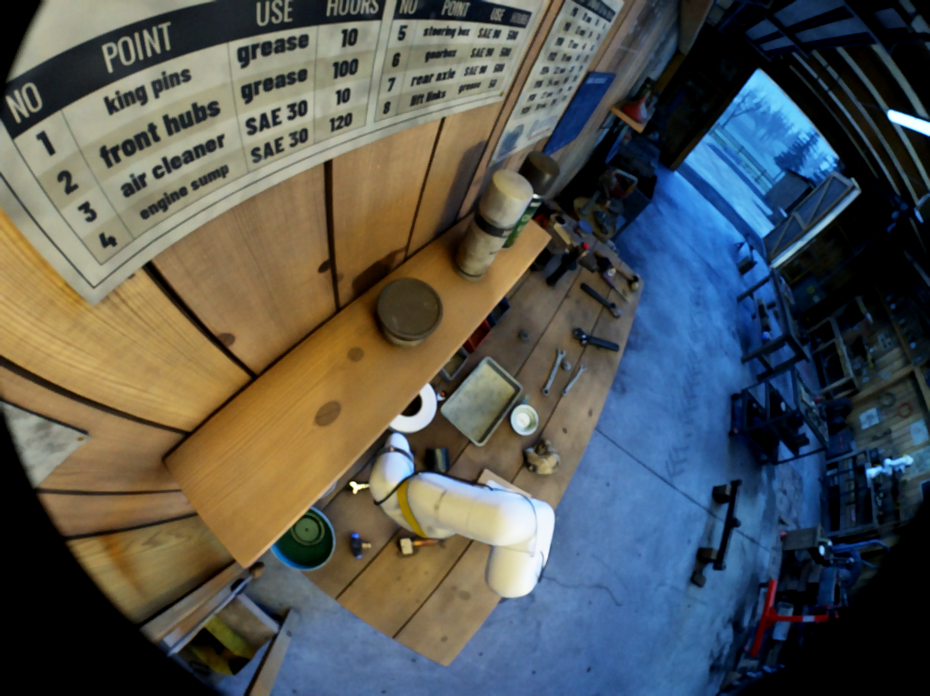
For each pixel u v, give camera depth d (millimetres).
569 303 1272
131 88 63
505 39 284
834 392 3354
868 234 3429
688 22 1179
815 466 2265
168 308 148
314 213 244
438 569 539
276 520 220
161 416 176
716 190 7245
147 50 60
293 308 307
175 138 98
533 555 321
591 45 500
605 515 1451
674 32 1495
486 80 320
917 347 1750
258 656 392
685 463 1842
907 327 2101
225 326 217
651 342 2530
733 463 1959
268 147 157
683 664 661
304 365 348
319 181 224
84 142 54
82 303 78
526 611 966
